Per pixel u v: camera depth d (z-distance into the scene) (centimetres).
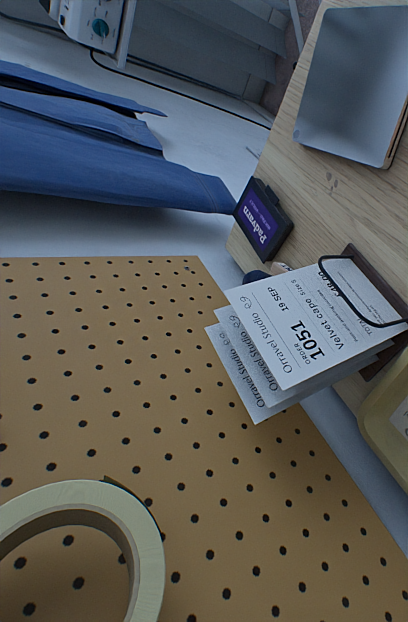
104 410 29.5
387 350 37.2
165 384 33.8
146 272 45.1
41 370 29.8
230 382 37.3
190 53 153.2
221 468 29.9
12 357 29.6
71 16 85.3
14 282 35.5
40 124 54.3
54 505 19.6
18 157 43.6
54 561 21.3
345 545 29.3
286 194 47.4
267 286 34.3
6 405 26.7
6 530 18.1
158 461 28.2
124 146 64.2
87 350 33.1
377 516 32.5
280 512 29.1
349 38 37.0
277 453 33.2
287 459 33.1
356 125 37.0
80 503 20.1
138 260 46.2
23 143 45.7
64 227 48.1
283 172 47.5
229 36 152.2
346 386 42.1
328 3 40.7
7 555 20.6
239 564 25.2
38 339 31.9
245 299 32.7
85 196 47.2
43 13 119.8
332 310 34.3
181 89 142.7
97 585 21.3
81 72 104.8
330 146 39.6
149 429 29.9
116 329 36.3
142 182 52.9
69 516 20.4
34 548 21.3
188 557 24.2
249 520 27.7
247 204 50.9
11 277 35.8
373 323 31.5
